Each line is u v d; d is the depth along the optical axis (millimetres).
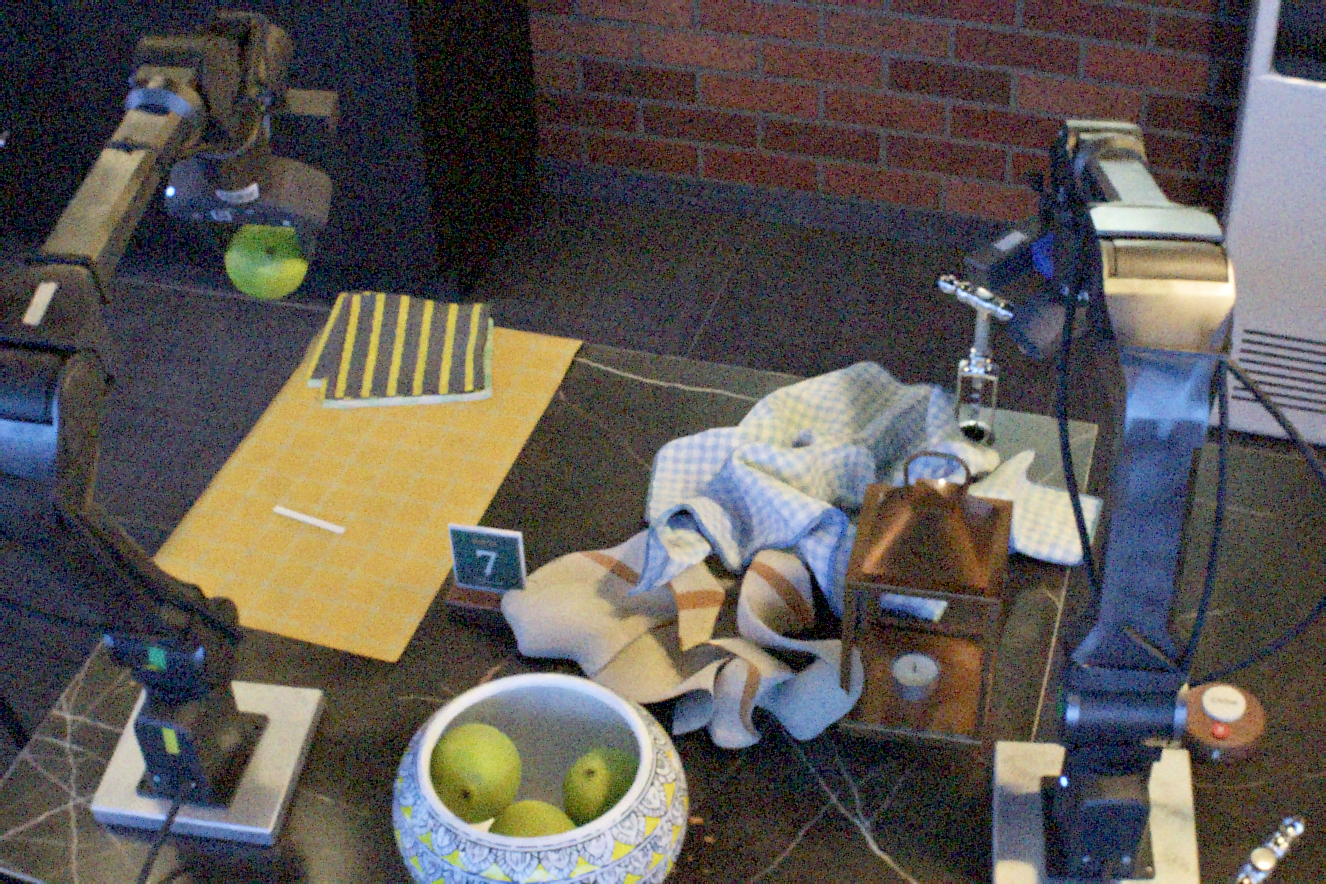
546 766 1294
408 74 2807
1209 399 1057
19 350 1007
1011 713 1366
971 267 1456
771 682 1318
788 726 1345
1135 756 1182
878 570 1263
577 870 1116
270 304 3175
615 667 1402
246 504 1578
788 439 1595
